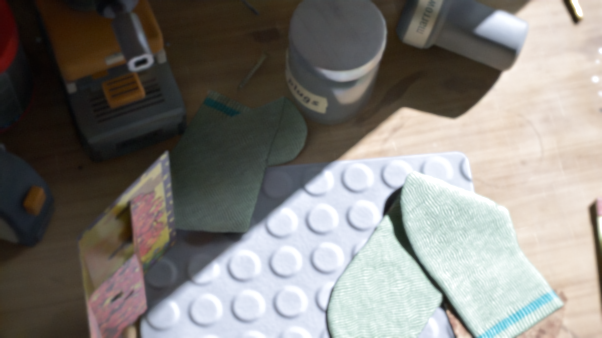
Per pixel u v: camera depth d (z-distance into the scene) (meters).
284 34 0.885
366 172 0.839
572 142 0.860
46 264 0.802
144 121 0.805
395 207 0.826
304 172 0.836
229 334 0.786
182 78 0.865
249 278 0.802
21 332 0.782
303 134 0.847
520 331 0.794
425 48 0.886
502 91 0.874
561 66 0.886
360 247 0.816
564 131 0.864
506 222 0.823
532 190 0.843
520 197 0.840
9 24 0.767
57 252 0.806
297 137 0.846
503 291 0.803
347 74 0.780
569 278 0.818
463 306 0.797
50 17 0.789
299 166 0.838
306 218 0.822
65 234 0.811
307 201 0.827
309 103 0.828
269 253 0.810
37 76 0.860
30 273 0.799
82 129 0.798
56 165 0.832
